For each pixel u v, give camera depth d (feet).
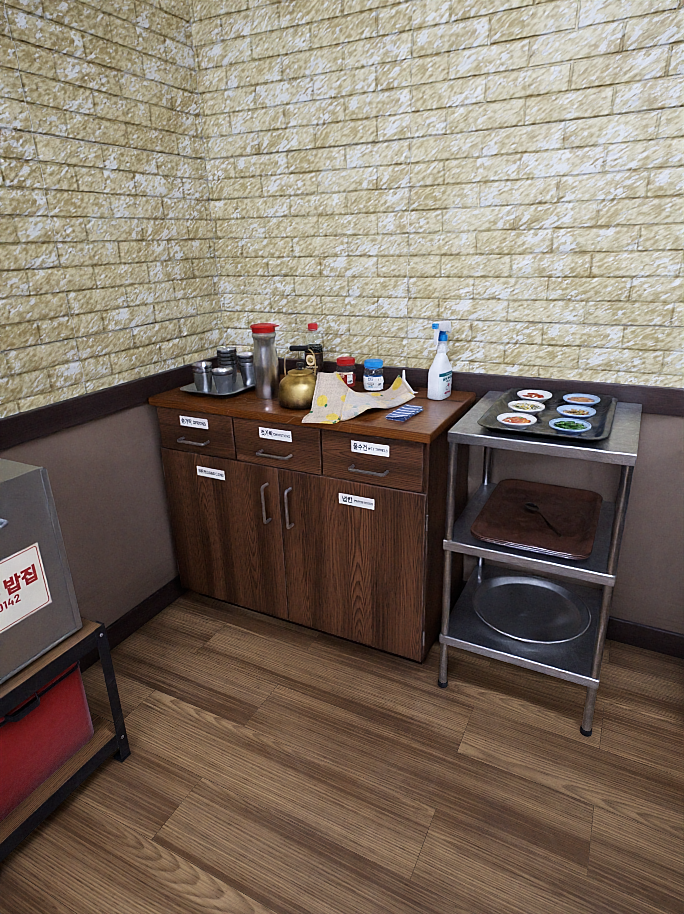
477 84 5.439
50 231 5.359
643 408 5.652
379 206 6.228
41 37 5.065
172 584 7.497
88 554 6.266
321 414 5.667
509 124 5.431
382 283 6.500
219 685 6.141
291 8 5.975
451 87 5.544
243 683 6.157
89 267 5.791
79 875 4.393
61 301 5.552
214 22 6.389
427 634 6.110
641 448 5.844
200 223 7.072
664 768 5.099
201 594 7.680
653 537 6.086
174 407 6.385
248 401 6.240
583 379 5.873
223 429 6.213
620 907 4.096
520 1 5.092
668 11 4.706
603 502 6.069
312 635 6.854
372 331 6.751
